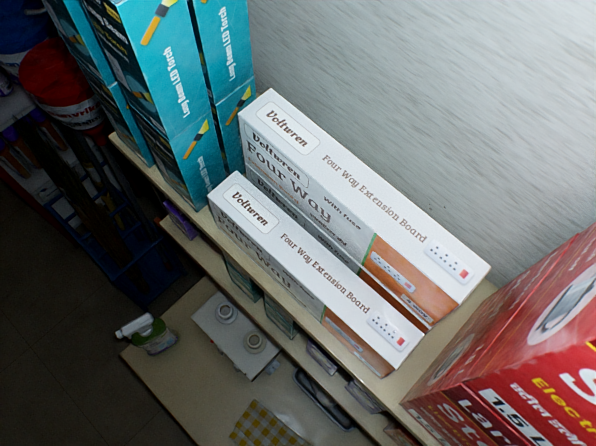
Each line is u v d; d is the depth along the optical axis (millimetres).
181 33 394
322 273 509
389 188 447
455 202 543
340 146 465
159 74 407
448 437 479
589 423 246
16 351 2109
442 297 420
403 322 489
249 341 1279
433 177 542
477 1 353
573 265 327
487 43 371
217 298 1338
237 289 903
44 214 1982
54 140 1859
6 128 1721
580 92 342
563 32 321
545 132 388
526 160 423
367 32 460
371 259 479
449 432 463
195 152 532
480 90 408
